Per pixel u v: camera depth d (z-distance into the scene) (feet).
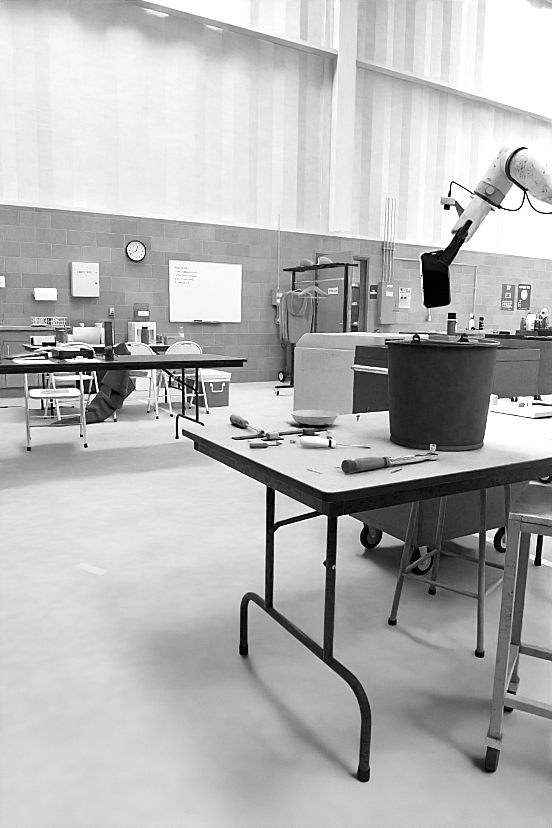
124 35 27.272
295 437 5.428
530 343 13.026
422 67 36.051
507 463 4.553
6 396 25.195
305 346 12.697
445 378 4.801
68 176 27.016
